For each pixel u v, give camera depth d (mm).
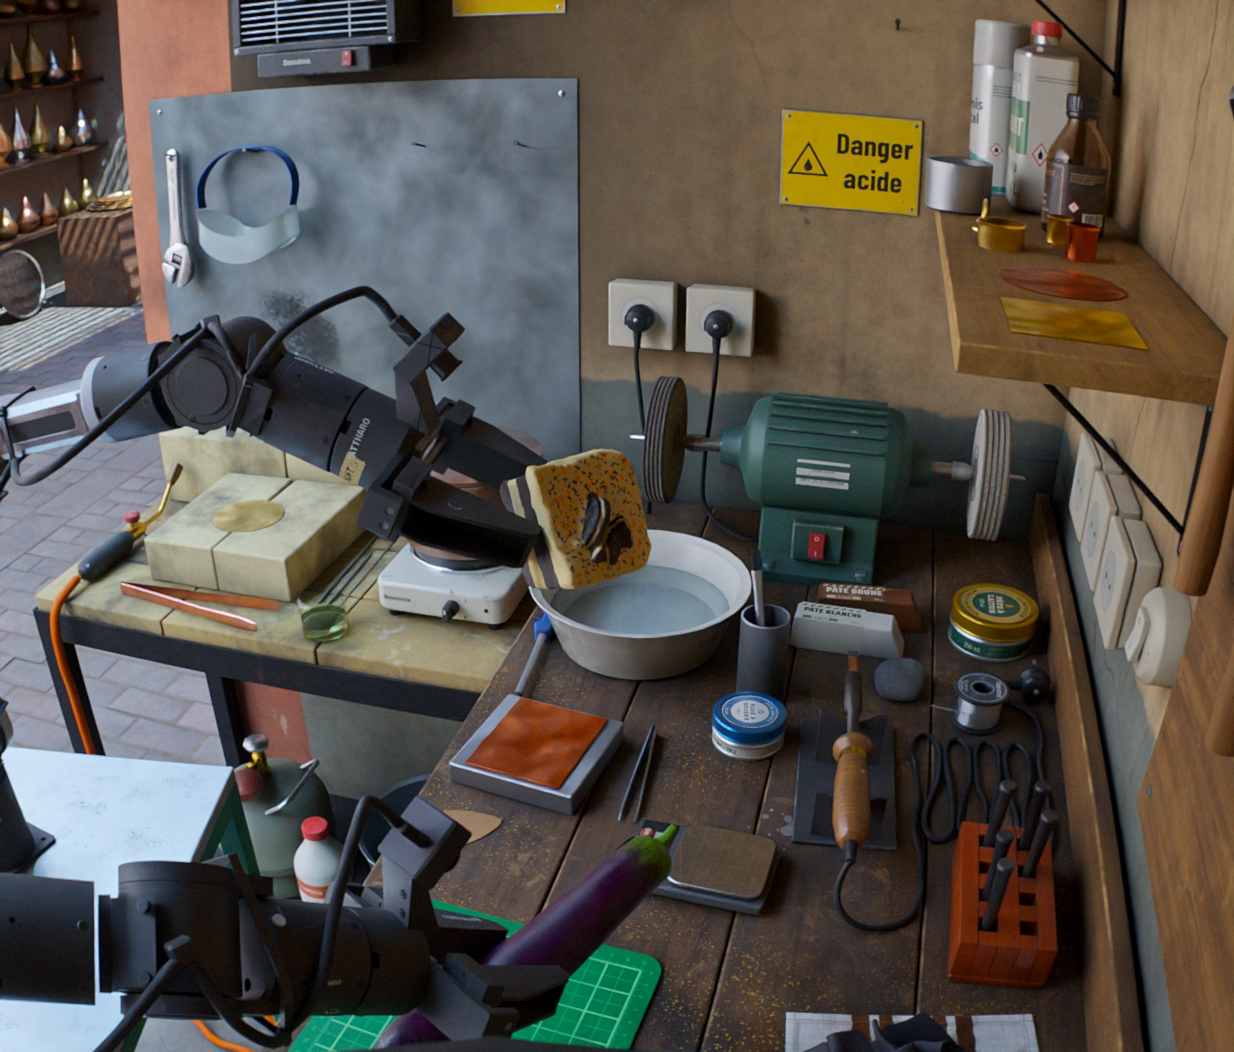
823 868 883
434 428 663
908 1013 738
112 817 967
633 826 936
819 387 1415
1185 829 600
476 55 1330
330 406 645
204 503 1511
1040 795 802
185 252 1526
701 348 1397
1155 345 642
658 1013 749
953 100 1211
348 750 1908
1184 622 711
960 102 1210
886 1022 730
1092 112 902
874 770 992
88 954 411
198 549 1394
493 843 914
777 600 1282
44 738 2388
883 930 811
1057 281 782
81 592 1408
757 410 1290
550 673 1147
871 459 1239
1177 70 809
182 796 1002
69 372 4925
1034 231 972
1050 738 1031
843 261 1335
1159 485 842
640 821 942
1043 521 1309
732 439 1318
